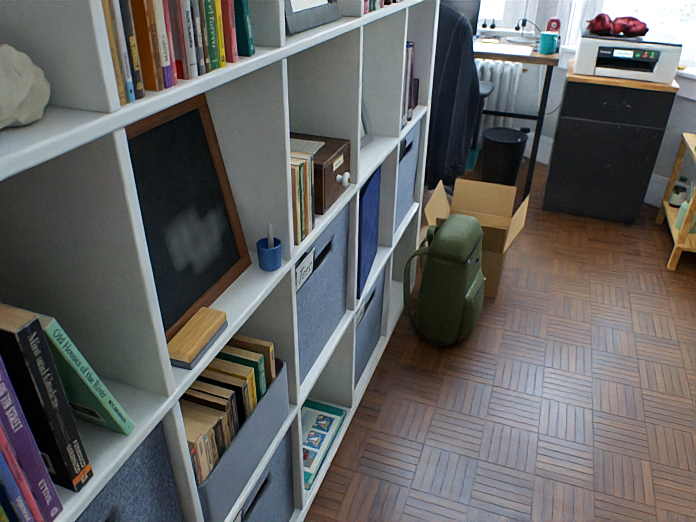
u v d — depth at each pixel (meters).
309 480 1.357
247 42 0.707
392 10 1.245
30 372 0.471
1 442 0.452
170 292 0.755
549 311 2.100
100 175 0.532
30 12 0.468
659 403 1.692
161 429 0.695
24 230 0.612
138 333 0.630
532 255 2.462
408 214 1.911
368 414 1.639
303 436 1.474
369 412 1.645
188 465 0.746
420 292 1.825
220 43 0.648
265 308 1.033
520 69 3.187
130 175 0.533
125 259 0.578
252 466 0.978
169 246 0.752
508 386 1.749
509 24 3.331
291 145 1.139
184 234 0.780
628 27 2.361
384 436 1.568
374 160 1.376
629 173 2.575
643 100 2.406
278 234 0.939
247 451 0.944
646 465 1.490
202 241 0.819
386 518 1.346
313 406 1.569
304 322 1.131
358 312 1.498
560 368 1.825
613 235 2.642
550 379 1.779
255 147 0.871
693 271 2.370
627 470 1.476
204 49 0.621
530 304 2.137
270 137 0.854
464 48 2.163
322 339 1.273
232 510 0.929
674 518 1.351
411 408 1.662
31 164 0.422
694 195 2.201
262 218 0.934
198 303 0.806
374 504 1.379
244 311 0.829
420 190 1.969
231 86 0.833
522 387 1.746
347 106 1.160
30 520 0.498
